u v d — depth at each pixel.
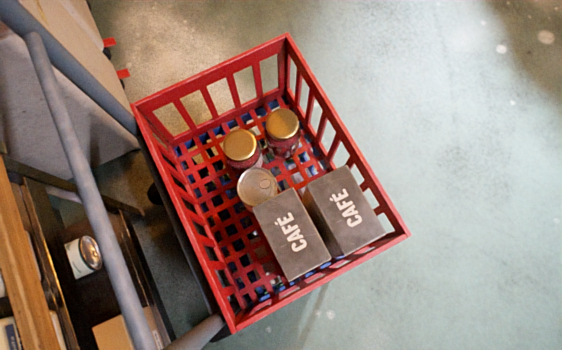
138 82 1.347
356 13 1.413
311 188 0.548
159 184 0.597
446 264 1.163
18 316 0.474
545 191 1.221
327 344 1.106
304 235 0.530
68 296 0.619
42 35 0.364
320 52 1.370
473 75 1.337
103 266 1.029
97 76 0.960
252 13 1.419
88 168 0.320
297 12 1.417
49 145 0.927
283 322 1.124
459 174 1.240
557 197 1.215
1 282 0.539
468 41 1.374
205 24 1.408
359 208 0.540
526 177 1.234
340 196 0.545
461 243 1.180
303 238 0.529
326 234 0.586
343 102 1.315
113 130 1.003
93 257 0.995
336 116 0.584
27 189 0.653
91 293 1.010
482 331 1.110
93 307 1.001
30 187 0.662
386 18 1.405
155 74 1.354
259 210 0.541
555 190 1.221
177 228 0.579
